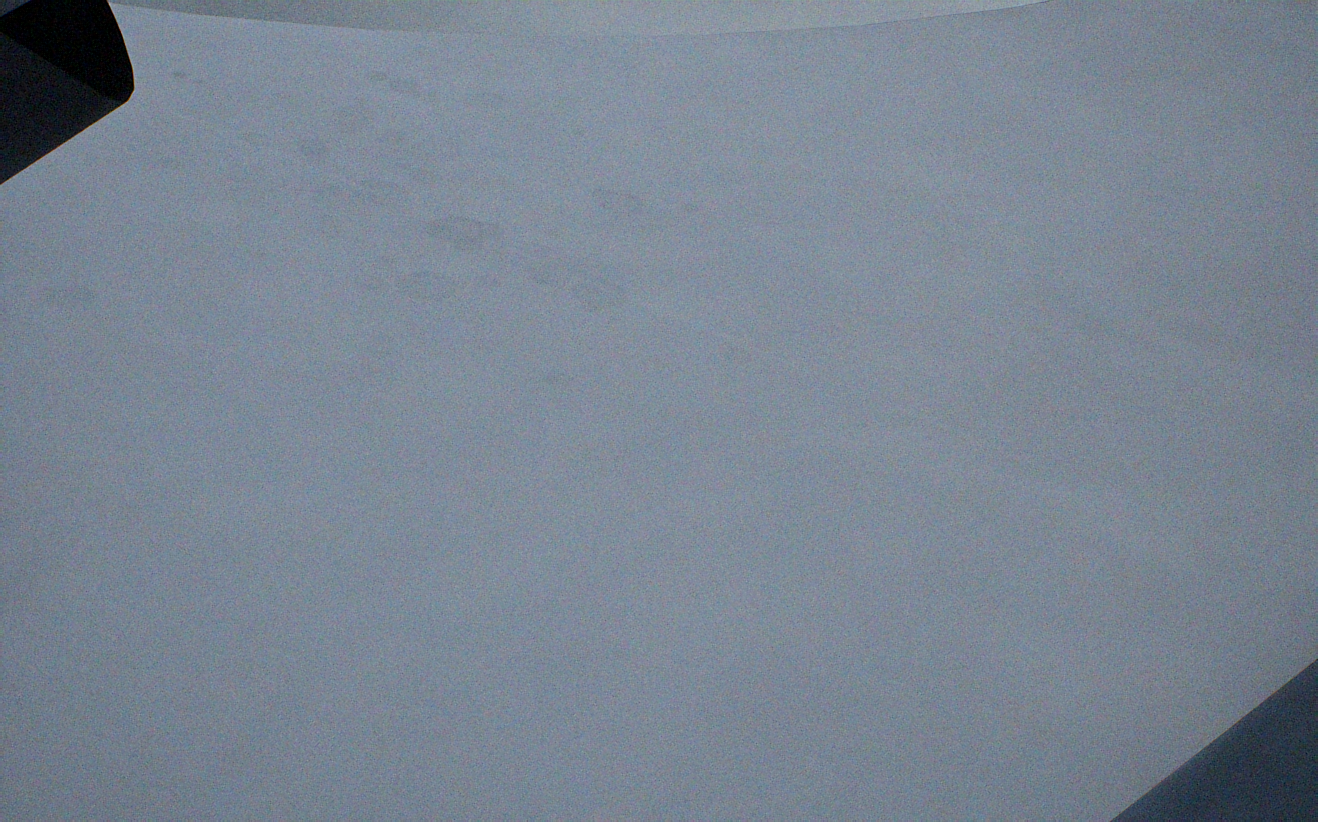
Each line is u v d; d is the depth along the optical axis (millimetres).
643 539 221
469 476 226
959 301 252
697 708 205
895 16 621
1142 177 272
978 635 213
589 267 253
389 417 232
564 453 229
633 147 271
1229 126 282
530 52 286
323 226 256
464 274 251
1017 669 210
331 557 216
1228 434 237
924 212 265
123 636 207
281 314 244
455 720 202
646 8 653
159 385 234
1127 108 284
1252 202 270
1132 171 273
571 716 203
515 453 229
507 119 274
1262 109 285
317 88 277
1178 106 285
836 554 221
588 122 275
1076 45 294
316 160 266
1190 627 216
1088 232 263
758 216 262
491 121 274
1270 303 255
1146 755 203
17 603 210
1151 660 212
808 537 222
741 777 199
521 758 199
